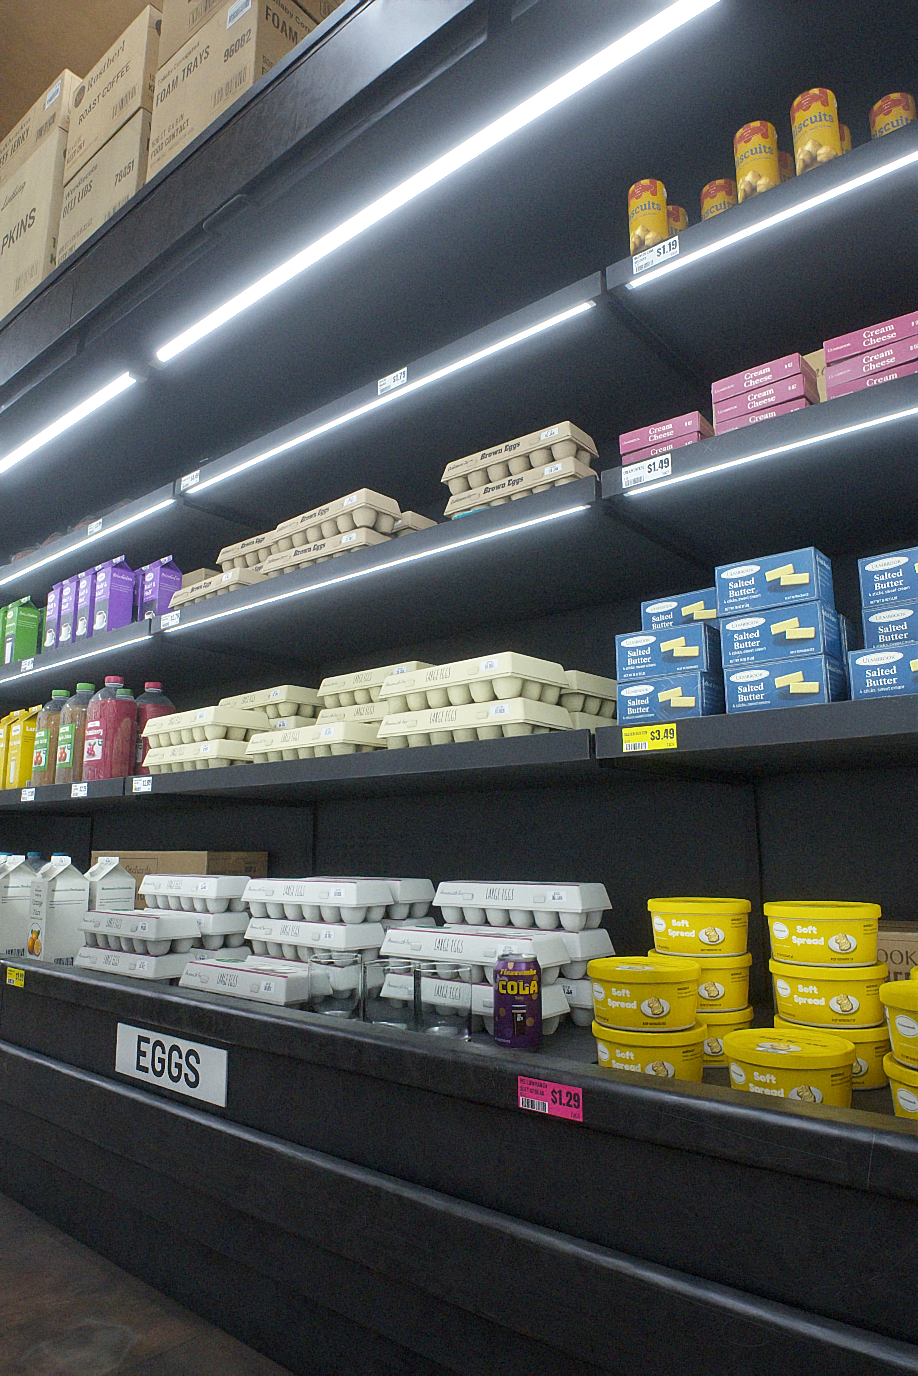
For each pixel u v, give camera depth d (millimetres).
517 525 1336
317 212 1565
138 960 1591
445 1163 923
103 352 2006
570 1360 798
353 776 1434
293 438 1809
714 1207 732
